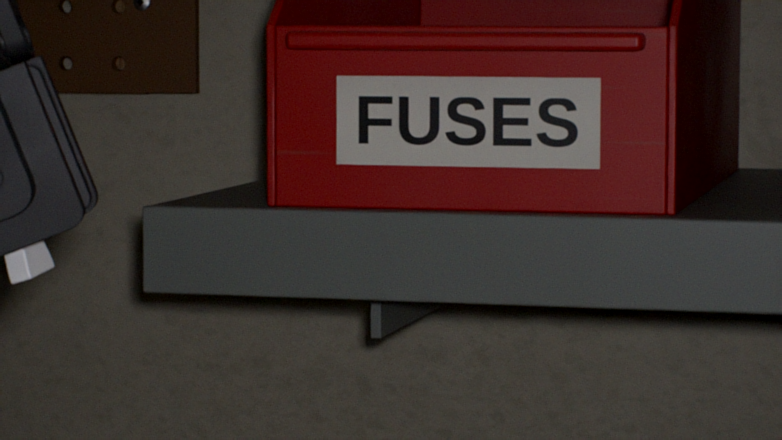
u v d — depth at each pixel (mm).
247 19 1049
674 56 765
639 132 770
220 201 823
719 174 905
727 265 754
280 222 792
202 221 799
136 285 1074
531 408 1031
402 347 1044
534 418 1031
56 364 1088
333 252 788
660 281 760
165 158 1065
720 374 1008
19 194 536
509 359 1032
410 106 787
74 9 1045
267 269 794
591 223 764
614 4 985
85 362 1084
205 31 1055
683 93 784
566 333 1024
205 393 1070
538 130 777
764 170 981
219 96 1056
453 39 770
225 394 1068
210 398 1070
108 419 1084
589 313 1021
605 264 764
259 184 901
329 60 793
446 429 1042
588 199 776
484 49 768
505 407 1034
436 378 1041
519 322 1029
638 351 1016
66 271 1083
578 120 774
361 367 1050
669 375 1014
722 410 1009
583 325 1022
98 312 1080
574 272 767
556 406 1028
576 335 1023
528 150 779
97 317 1081
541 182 779
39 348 1089
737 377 1006
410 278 782
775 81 991
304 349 1056
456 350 1038
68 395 1088
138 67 1039
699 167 837
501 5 997
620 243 762
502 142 781
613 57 770
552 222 767
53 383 1089
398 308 861
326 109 795
